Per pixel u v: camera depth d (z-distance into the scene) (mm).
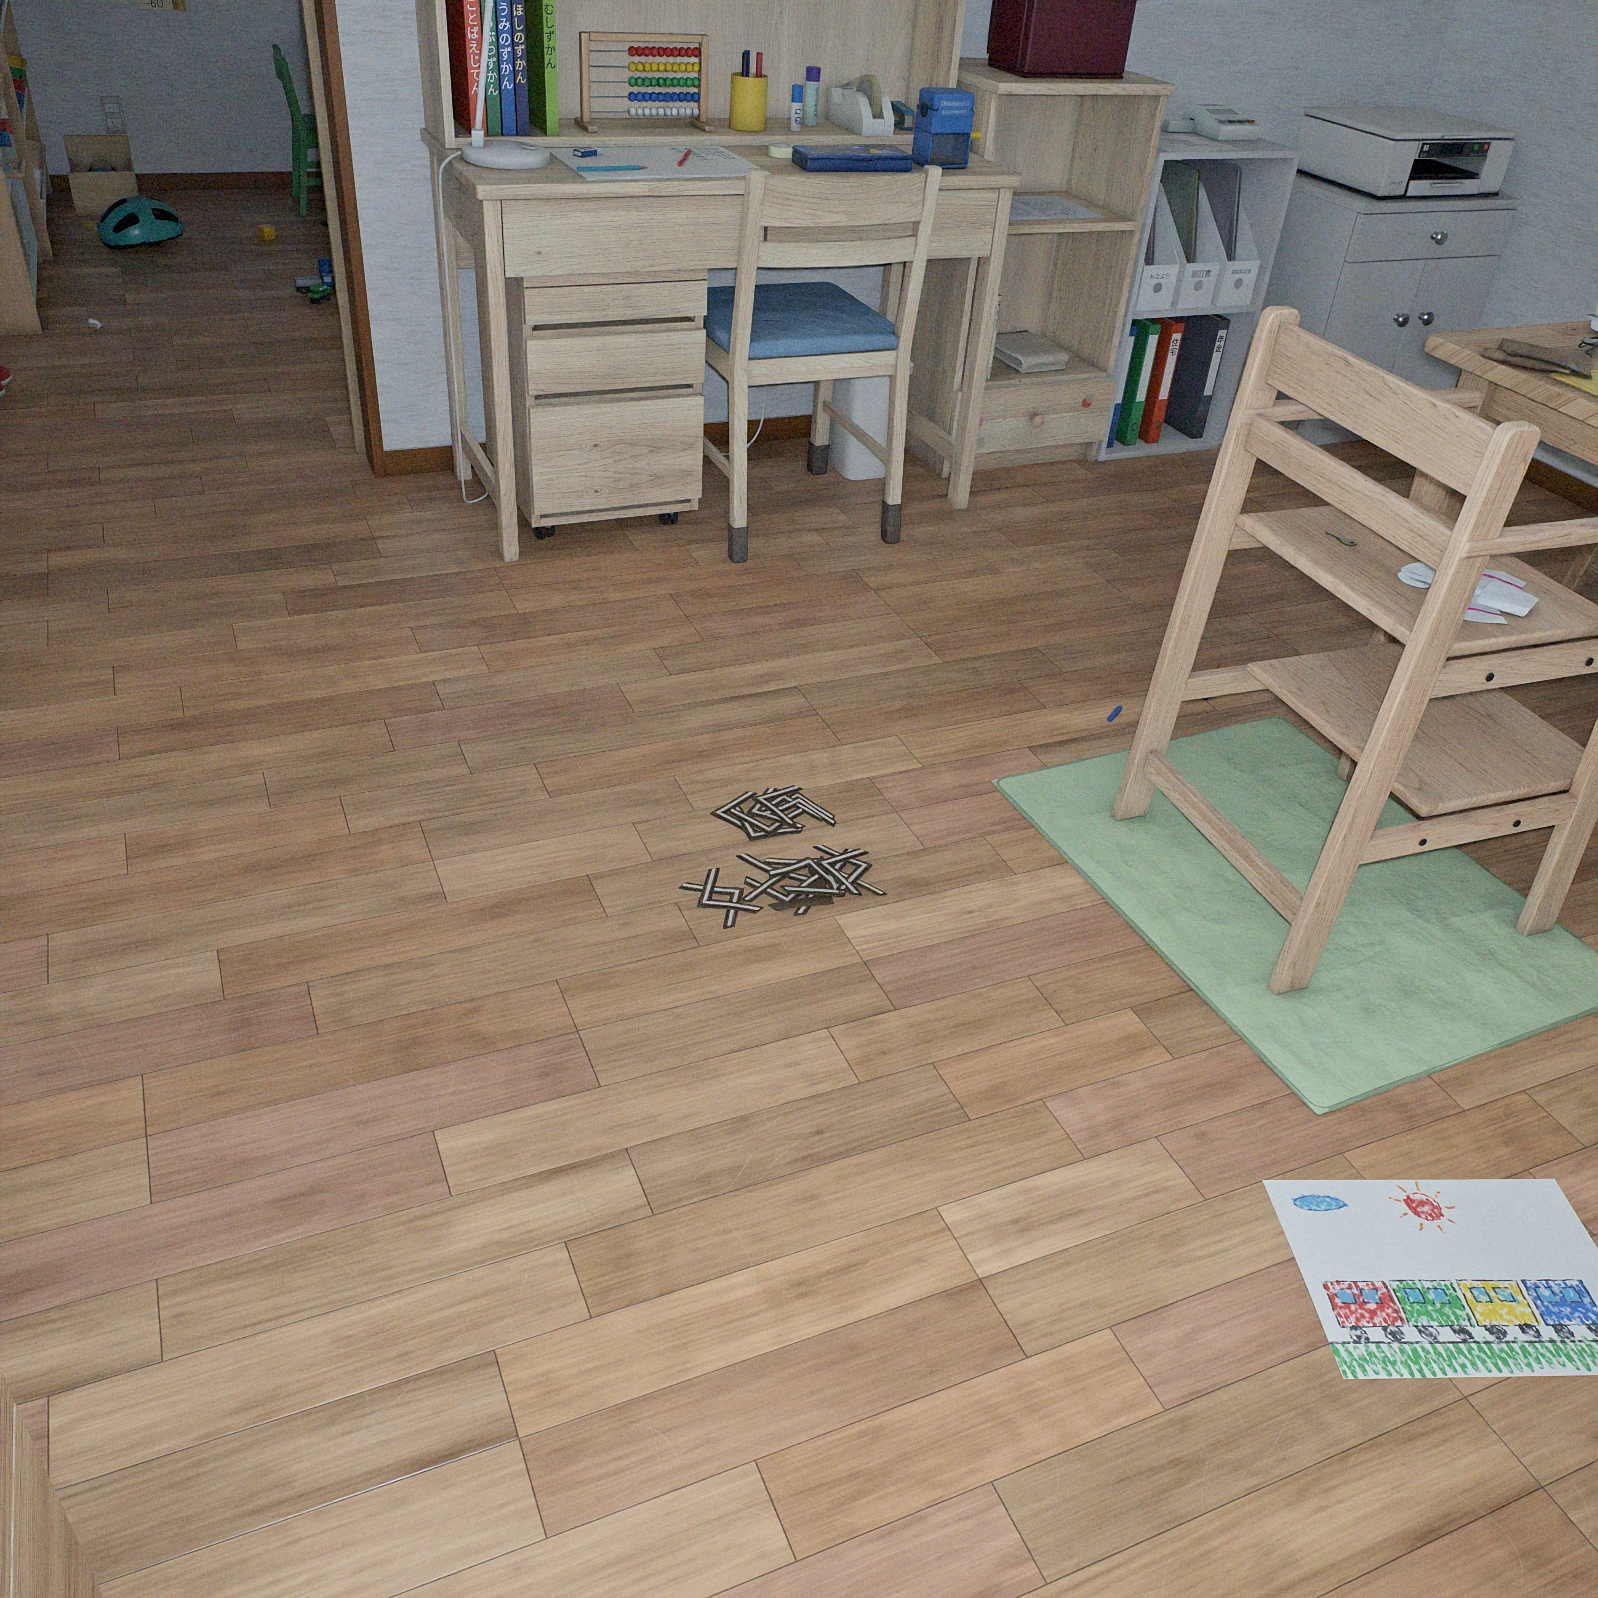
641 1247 1572
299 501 3114
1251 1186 1705
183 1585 1248
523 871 2104
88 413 3444
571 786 2293
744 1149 1698
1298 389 1849
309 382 3724
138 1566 1258
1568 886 2094
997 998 1948
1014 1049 1869
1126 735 2544
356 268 2980
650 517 3174
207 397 3586
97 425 3387
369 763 2306
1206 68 3523
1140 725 2221
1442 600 1640
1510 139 3528
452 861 2112
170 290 4286
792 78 3108
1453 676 1728
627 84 2978
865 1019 1896
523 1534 1305
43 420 3389
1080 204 3411
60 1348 1425
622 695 2536
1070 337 3621
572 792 2279
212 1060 1755
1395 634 1769
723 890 2095
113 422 3409
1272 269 3745
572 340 2745
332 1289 1502
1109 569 3117
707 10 2960
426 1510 1317
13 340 3830
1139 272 3381
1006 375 3433
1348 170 3524
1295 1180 1717
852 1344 1491
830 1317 1516
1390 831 1878
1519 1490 1408
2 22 4332
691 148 2871
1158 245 3483
